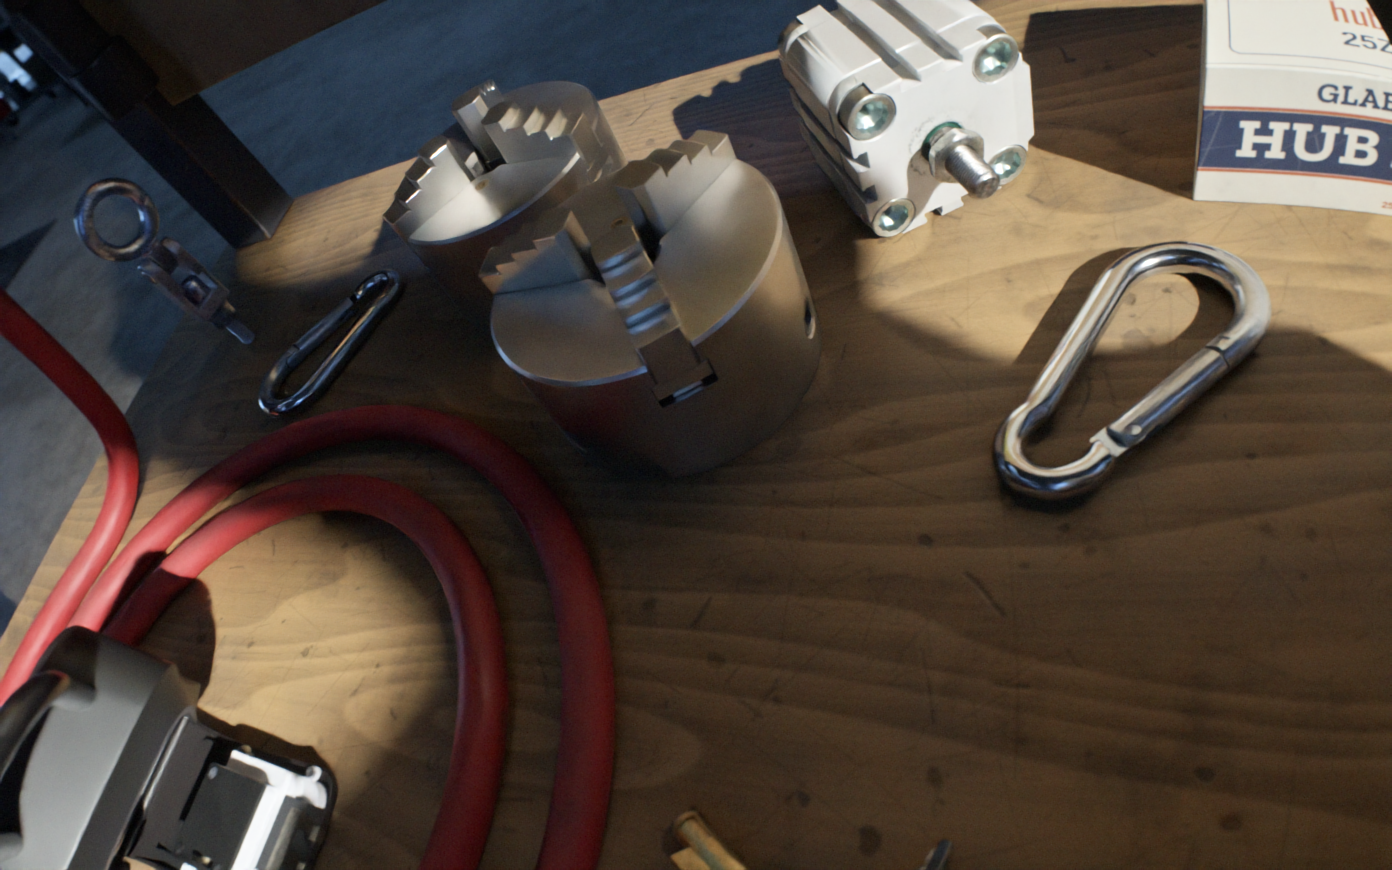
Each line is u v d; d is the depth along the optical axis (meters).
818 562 0.224
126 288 3.136
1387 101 0.166
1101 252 0.234
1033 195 0.258
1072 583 0.189
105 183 0.371
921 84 0.231
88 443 2.511
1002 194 0.264
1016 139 0.250
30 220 4.790
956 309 0.248
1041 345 0.227
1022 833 0.166
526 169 0.305
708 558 0.240
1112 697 0.172
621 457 0.258
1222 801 0.150
